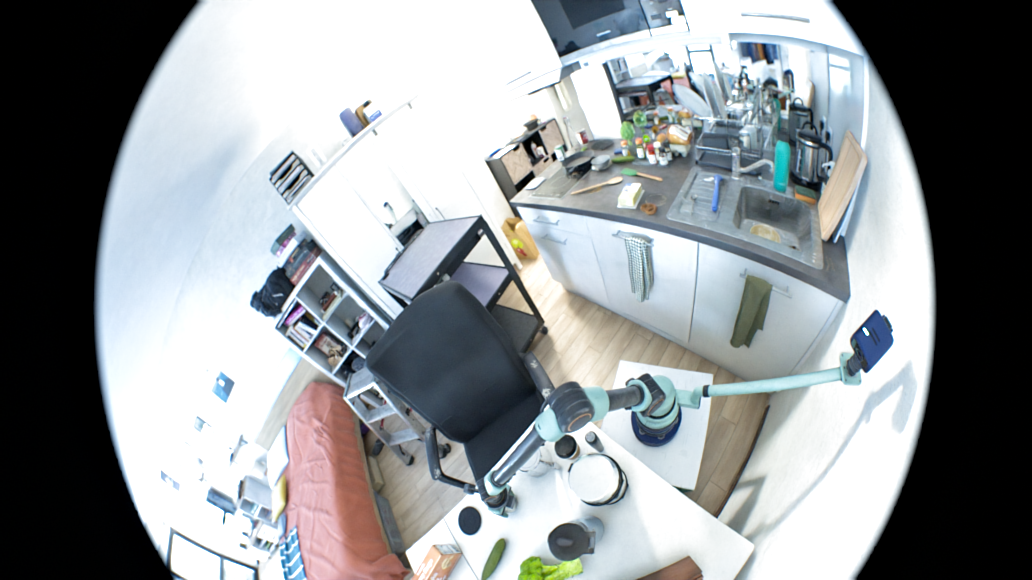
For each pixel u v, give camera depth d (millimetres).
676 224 791
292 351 1863
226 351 1344
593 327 1795
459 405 1016
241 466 1514
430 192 1835
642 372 826
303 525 1072
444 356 947
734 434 889
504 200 2803
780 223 635
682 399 562
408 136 1561
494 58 998
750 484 560
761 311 618
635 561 401
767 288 548
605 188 1162
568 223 1346
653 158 1061
